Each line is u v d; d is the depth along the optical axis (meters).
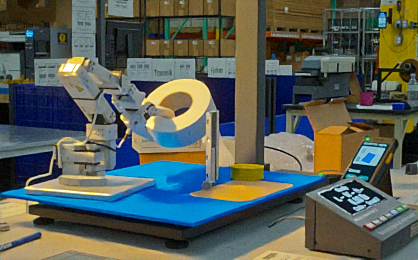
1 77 5.701
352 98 4.879
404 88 9.299
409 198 1.488
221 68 7.679
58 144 1.379
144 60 6.549
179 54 9.478
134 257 1.133
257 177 1.502
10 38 6.183
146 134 1.530
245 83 1.672
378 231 1.142
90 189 1.320
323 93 4.719
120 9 6.408
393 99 4.923
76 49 5.963
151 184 1.422
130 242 1.223
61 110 5.019
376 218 1.184
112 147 1.397
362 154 1.594
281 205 1.534
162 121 1.537
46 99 5.076
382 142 1.596
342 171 1.804
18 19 6.856
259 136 1.678
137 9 9.785
